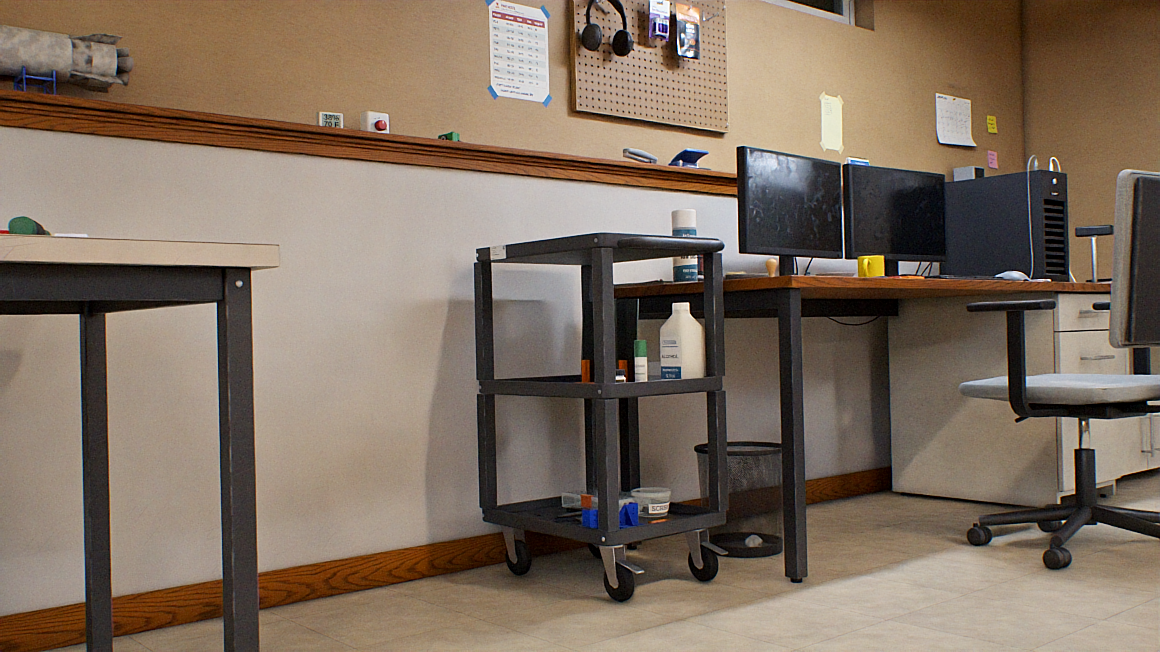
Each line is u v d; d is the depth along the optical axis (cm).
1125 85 473.9
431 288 278.9
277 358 251.4
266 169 250.6
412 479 274.1
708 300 265.1
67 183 222.7
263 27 266.8
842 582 259.2
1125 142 474.3
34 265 134.1
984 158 485.6
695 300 283.5
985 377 364.5
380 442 268.4
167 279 144.6
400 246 273.2
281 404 251.8
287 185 253.9
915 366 384.9
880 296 353.7
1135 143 471.0
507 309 294.4
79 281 137.5
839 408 388.6
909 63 448.7
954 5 472.1
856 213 359.3
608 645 211.6
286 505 252.1
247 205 247.5
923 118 454.6
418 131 294.9
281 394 251.9
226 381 149.3
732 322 352.8
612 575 245.5
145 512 231.5
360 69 283.9
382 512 268.3
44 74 224.1
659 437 330.4
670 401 333.8
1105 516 283.0
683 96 358.4
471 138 306.2
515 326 296.0
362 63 284.3
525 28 319.2
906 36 447.7
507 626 227.2
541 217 302.6
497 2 312.9
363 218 266.6
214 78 258.6
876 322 404.3
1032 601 237.3
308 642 218.8
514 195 296.7
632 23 344.1
